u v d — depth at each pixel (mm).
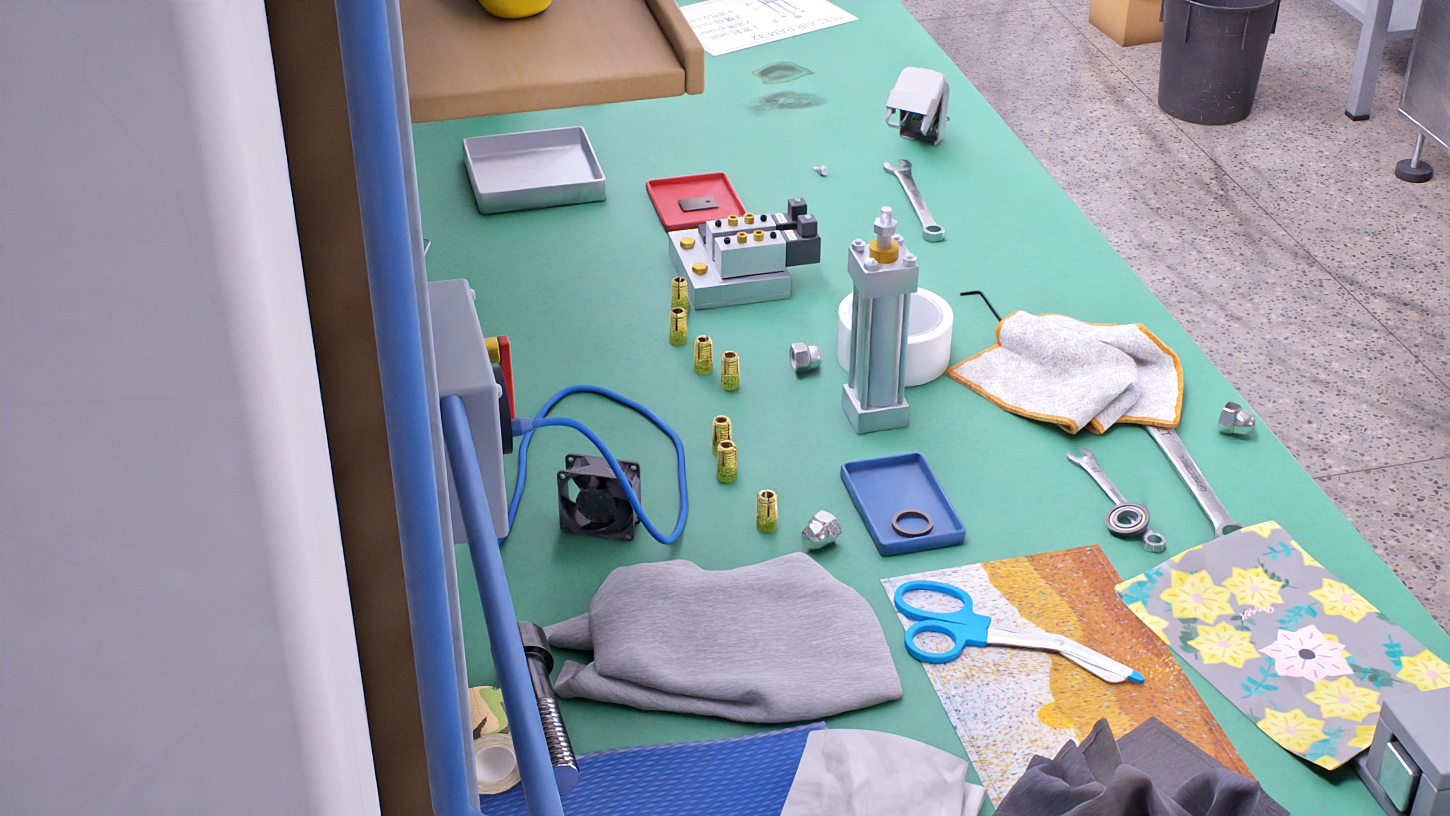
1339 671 1326
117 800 154
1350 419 3036
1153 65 4193
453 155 1993
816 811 1186
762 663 1310
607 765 1246
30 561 139
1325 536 1456
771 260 1733
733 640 1324
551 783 883
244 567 144
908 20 2303
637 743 1265
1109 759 1207
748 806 1216
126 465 137
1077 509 1483
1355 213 3619
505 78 719
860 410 1558
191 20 120
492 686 1311
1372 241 3528
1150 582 1399
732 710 1278
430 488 701
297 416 189
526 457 1538
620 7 778
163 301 130
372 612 822
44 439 134
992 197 1919
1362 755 1239
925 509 1477
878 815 1177
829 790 1193
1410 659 1336
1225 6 3999
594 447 1550
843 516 1474
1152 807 1148
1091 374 1607
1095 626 1365
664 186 1928
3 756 148
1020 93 4067
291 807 159
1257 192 3690
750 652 1318
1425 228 3571
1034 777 1187
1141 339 1628
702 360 1632
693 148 2009
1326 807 1219
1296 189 3701
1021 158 1993
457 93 709
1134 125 3938
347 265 726
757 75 2166
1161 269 3437
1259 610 1380
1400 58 4231
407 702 856
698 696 1287
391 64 609
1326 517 1476
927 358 1617
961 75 2168
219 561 143
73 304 129
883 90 2133
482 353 1187
